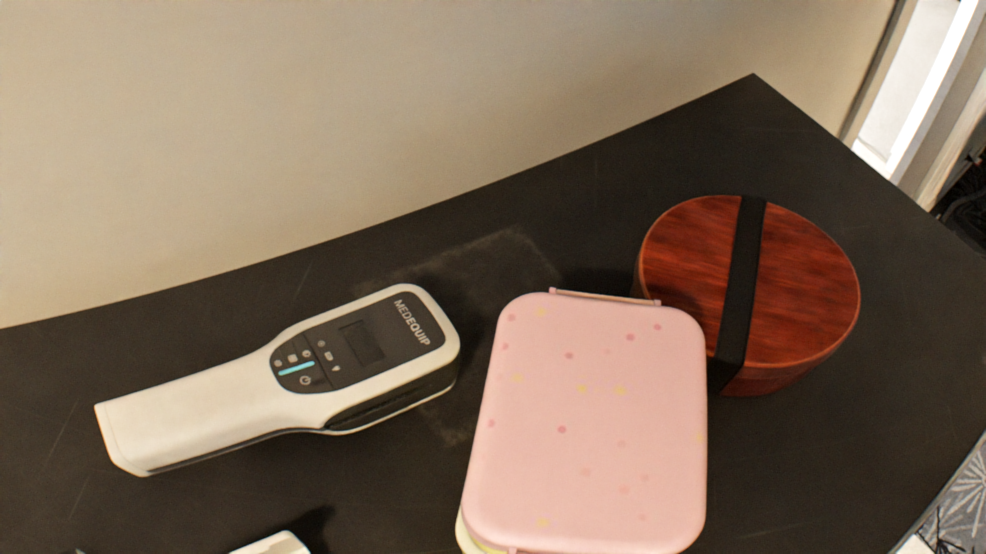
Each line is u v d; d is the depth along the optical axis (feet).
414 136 1.705
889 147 10.072
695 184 1.829
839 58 3.000
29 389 1.063
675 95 2.279
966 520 4.424
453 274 1.533
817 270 1.355
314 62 1.431
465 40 1.629
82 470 0.943
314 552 0.912
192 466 1.021
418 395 1.177
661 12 1.989
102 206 1.306
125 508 0.900
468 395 1.257
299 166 1.555
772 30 2.443
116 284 1.429
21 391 1.052
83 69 1.144
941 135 6.972
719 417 1.209
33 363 1.122
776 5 2.365
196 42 1.255
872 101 3.544
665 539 0.684
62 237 1.282
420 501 1.036
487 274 1.540
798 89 2.882
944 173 7.535
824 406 1.207
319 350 1.135
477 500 0.740
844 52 3.002
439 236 1.629
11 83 1.066
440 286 1.500
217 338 1.299
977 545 4.087
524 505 0.735
